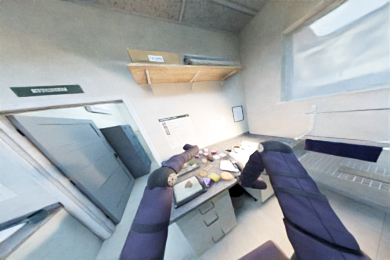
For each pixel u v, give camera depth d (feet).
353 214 2.555
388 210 2.416
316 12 2.333
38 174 2.237
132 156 6.152
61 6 1.952
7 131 2.034
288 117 3.485
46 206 2.398
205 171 2.602
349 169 2.347
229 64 2.905
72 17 2.036
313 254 0.487
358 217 2.480
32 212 2.291
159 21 2.684
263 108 4.136
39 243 1.951
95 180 3.458
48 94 2.079
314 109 2.796
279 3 2.616
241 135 5.027
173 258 2.407
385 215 2.419
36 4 1.828
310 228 0.533
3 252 1.612
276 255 0.837
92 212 2.950
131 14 2.410
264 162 0.947
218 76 3.388
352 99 2.253
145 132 3.035
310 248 0.500
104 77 2.424
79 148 3.422
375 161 1.756
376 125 2.129
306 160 3.537
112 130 5.451
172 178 0.862
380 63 2.005
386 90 1.898
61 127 3.137
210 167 2.711
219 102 4.095
